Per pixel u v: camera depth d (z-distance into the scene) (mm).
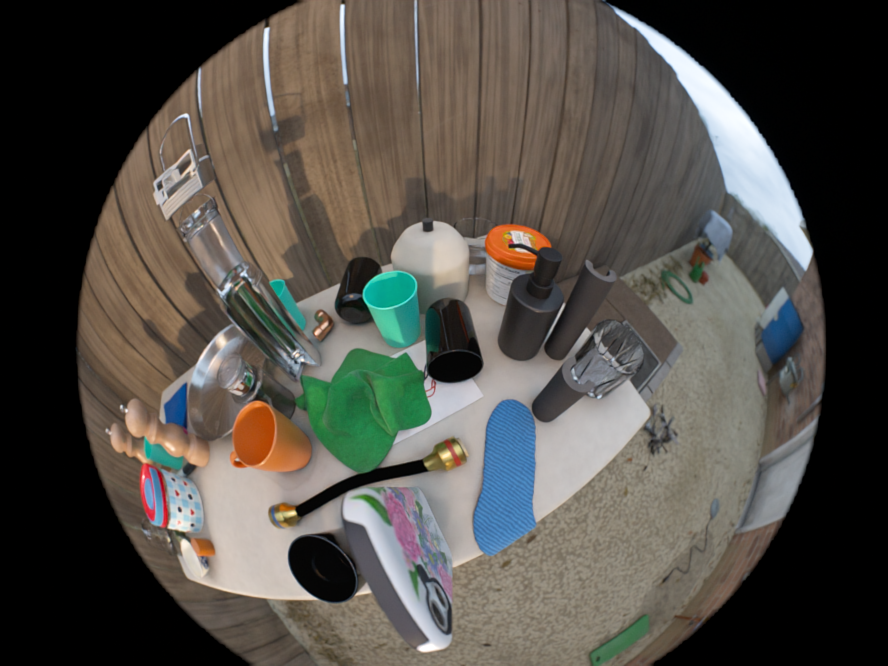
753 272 2127
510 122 395
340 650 285
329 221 429
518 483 253
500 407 310
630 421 289
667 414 971
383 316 299
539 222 739
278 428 200
